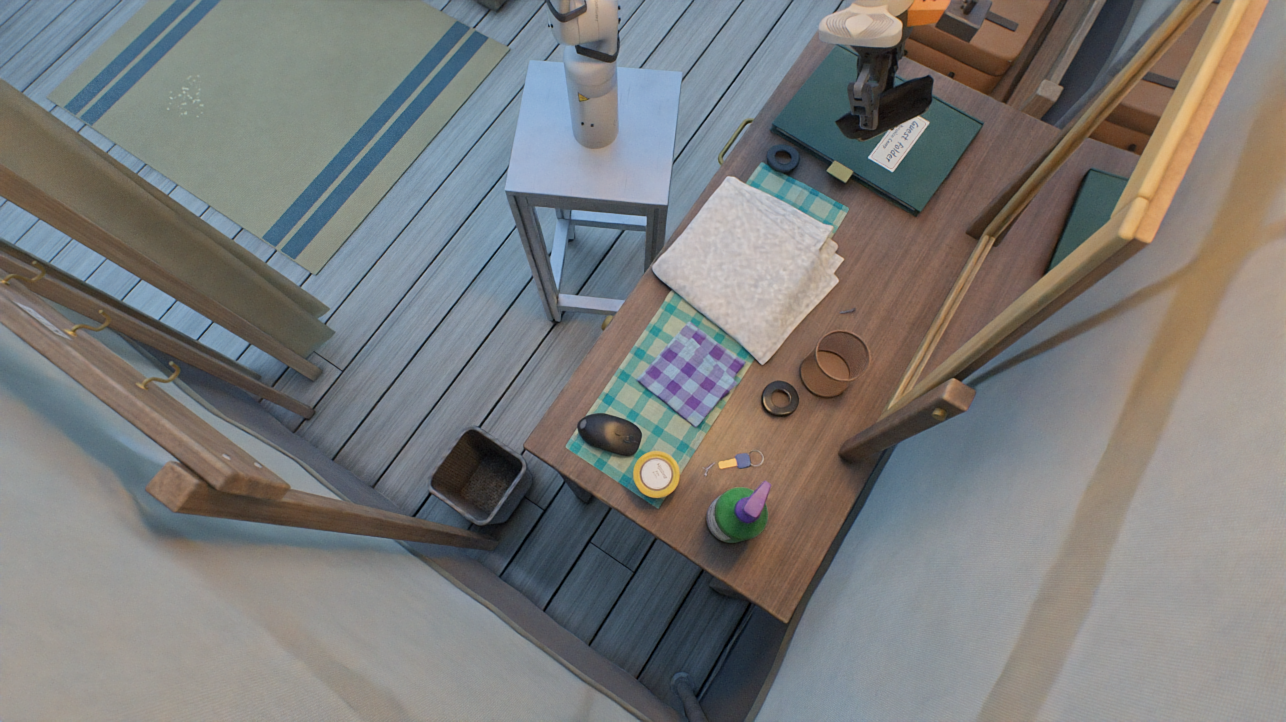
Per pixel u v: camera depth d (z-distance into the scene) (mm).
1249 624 351
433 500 1767
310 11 2270
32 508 446
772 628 1265
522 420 1824
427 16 2248
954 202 1144
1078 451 615
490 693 721
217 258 1377
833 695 826
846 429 1033
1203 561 403
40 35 2283
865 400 1045
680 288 1082
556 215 1837
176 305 1961
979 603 615
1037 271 619
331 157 2091
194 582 492
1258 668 333
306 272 1980
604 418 1024
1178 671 375
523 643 1074
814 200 1153
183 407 643
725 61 2161
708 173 2038
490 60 2185
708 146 2067
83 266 2010
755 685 1185
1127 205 449
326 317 1934
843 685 811
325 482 1235
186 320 1946
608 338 1090
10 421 569
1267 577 356
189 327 1939
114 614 384
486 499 1757
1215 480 428
